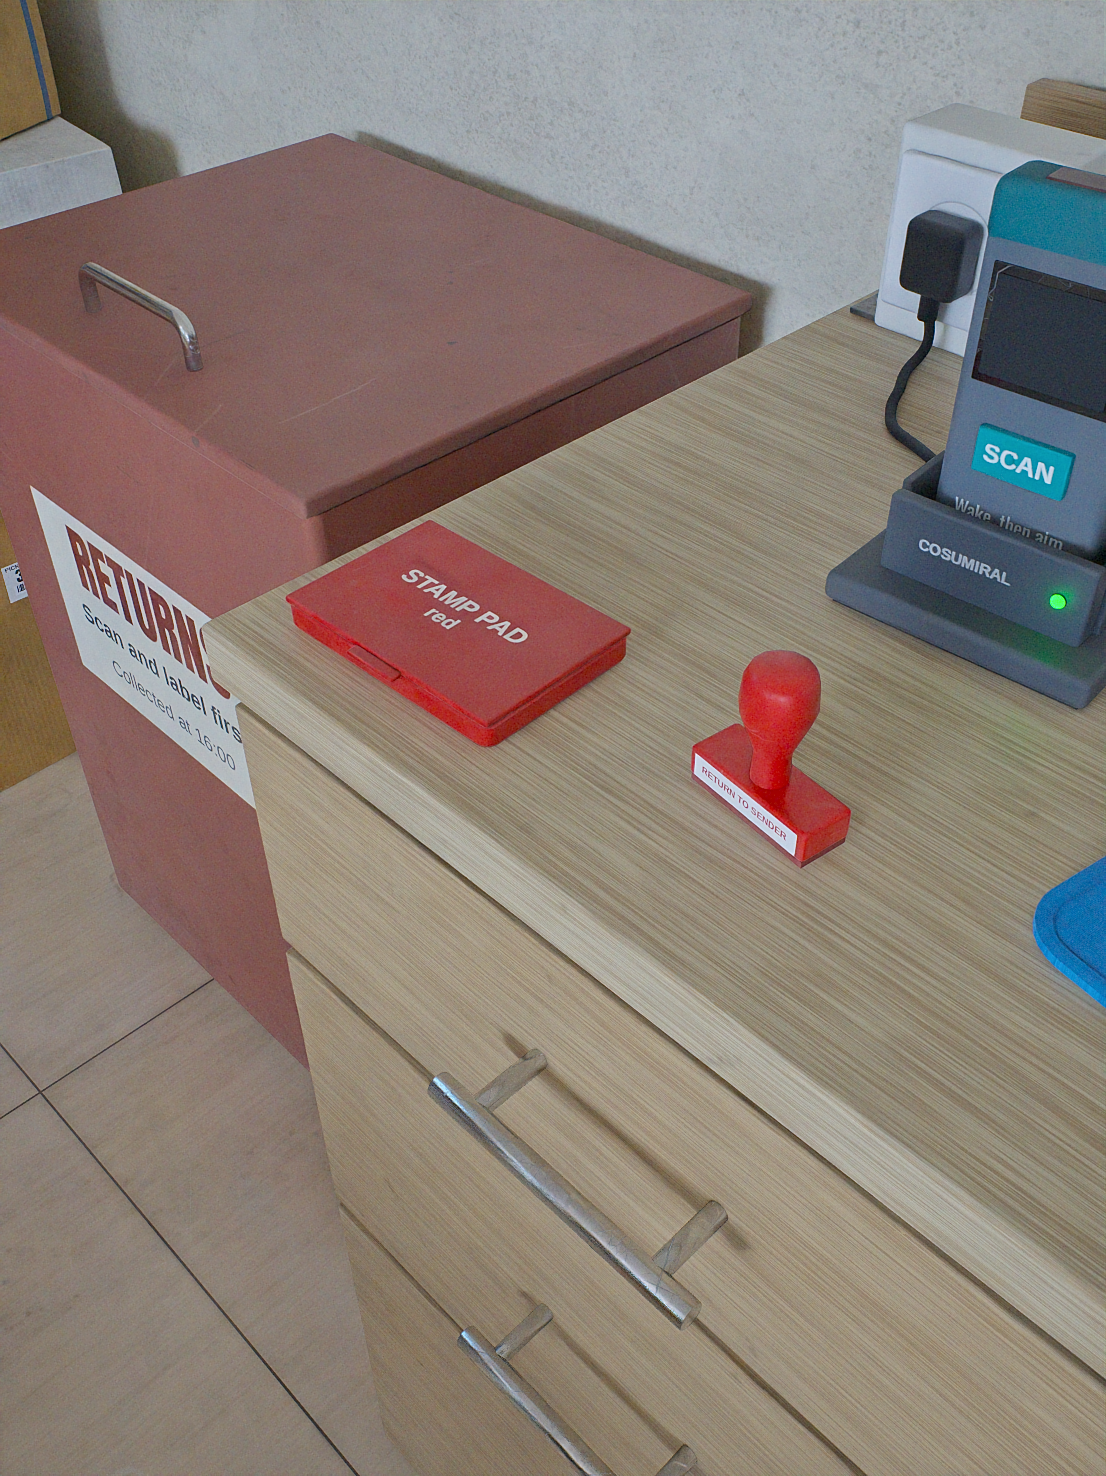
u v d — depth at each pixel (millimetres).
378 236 1209
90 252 1185
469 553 627
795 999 457
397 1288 900
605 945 486
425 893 580
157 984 1610
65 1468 1215
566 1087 569
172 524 1061
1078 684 556
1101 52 879
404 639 579
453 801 529
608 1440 738
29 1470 1214
